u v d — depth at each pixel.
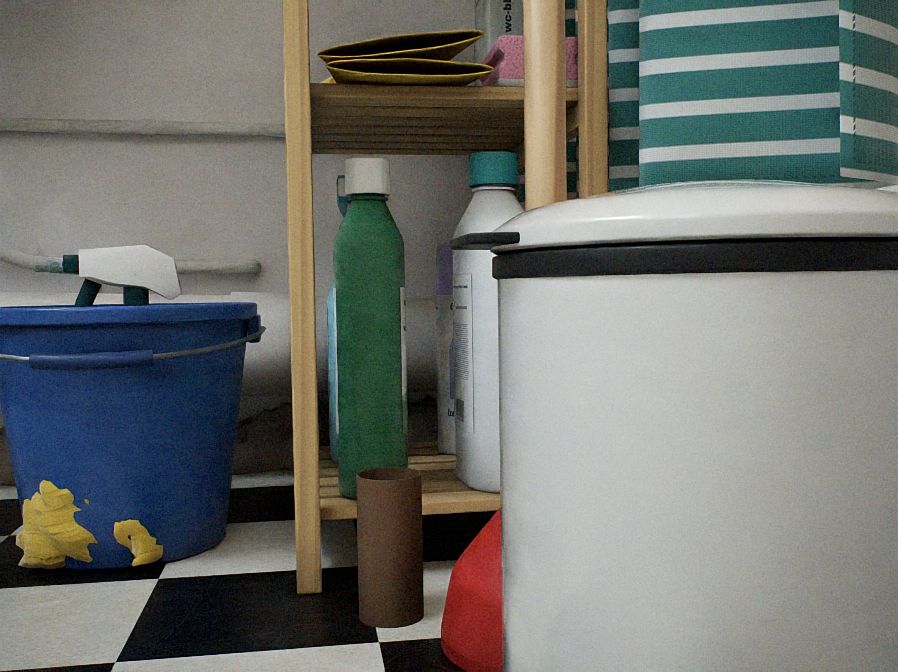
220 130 1.043
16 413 0.692
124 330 0.668
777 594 0.272
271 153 1.076
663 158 0.612
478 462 0.696
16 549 0.764
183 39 1.054
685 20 0.603
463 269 0.706
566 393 0.298
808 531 0.271
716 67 0.599
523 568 0.323
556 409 0.302
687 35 0.603
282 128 1.054
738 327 0.269
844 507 0.273
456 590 0.523
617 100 0.697
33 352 0.670
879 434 0.276
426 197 1.107
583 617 0.297
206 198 1.067
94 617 0.599
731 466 0.271
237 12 1.062
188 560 0.724
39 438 0.683
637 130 0.694
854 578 0.275
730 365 0.270
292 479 1.033
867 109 0.523
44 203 1.039
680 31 0.604
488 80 0.707
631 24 0.691
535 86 0.518
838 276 0.269
